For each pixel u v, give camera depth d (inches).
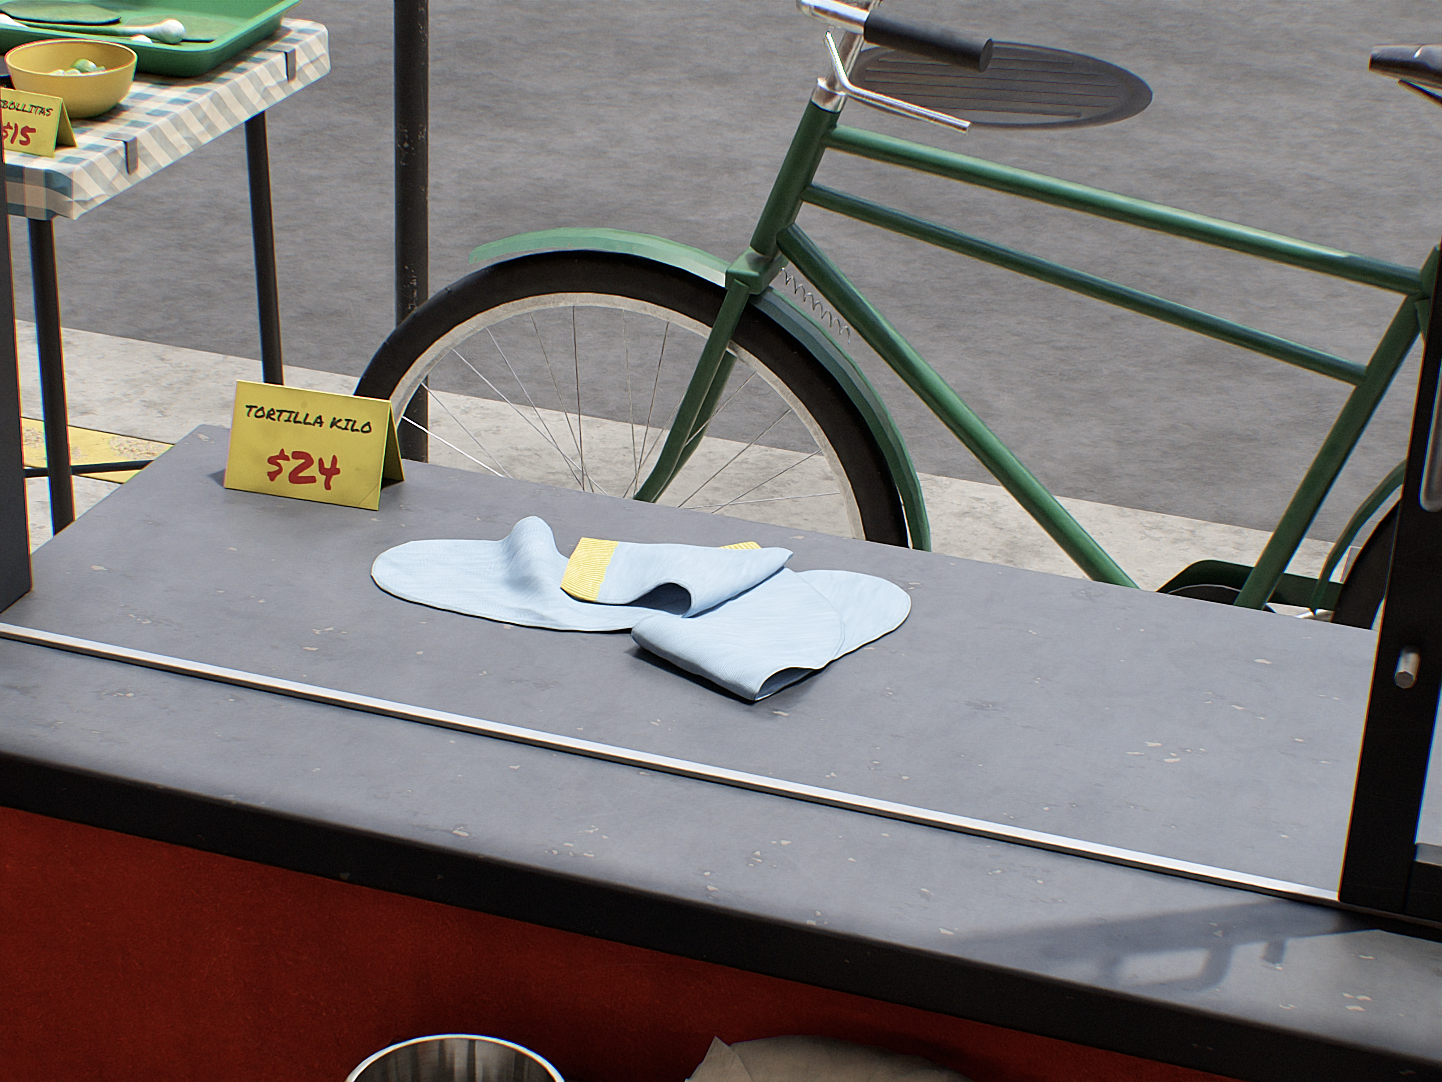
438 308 122.67
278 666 55.59
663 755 53.09
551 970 52.34
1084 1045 49.35
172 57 124.18
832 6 101.49
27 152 114.70
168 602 57.85
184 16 132.61
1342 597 115.04
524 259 120.92
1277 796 52.68
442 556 60.09
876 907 48.70
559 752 53.03
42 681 54.64
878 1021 50.50
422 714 53.78
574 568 59.44
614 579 59.24
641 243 118.64
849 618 58.29
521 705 54.59
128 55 120.78
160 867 54.30
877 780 52.59
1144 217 111.48
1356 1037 45.83
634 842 50.27
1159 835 51.24
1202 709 55.60
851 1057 47.90
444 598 58.32
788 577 59.71
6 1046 57.40
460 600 58.26
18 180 113.53
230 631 56.83
